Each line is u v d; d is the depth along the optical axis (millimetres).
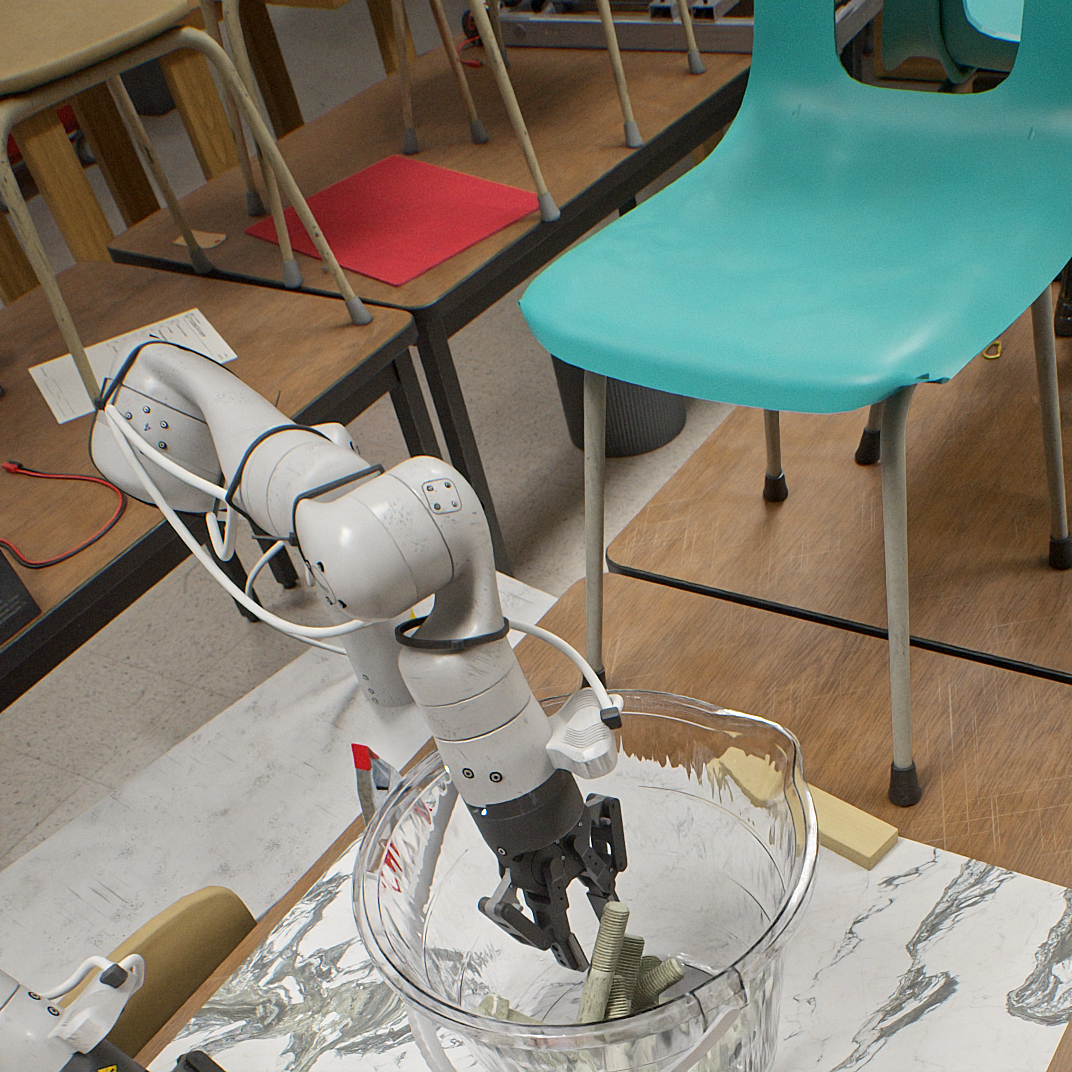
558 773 810
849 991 1039
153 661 2662
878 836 1113
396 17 2122
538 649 1361
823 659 1298
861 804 1167
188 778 1457
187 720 2528
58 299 1579
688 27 2295
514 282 2076
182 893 1345
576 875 886
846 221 1028
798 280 961
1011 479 1453
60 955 1310
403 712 1486
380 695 1481
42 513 1653
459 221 2059
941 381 860
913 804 1159
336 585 684
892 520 975
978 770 1176
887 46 1174
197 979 1158
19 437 1787
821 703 1257
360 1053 1057
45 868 1392
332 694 1521
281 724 1498
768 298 944
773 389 894
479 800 802
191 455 869
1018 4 1264
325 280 1989
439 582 712
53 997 819
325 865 1198
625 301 959
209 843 1387
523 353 3302
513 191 2109
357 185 2202
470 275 1945
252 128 1665
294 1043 1071
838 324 899
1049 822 1127
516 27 2526
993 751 1189
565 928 889
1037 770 1168
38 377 1894
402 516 681
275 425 769
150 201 3597
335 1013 1086
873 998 1032
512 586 1614
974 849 1118
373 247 2035
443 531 692
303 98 4701
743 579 1395
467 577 725
